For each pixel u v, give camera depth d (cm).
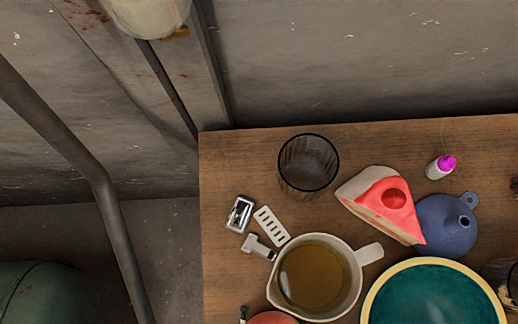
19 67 55.8
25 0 42.8
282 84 64.6
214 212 66.5
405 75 63.7
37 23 46.6
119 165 105.7
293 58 56.9
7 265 103.4
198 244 149.5
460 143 67.0
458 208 62.8
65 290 100.2
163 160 103.2
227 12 46.2
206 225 66.3
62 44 50.9
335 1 45.3
